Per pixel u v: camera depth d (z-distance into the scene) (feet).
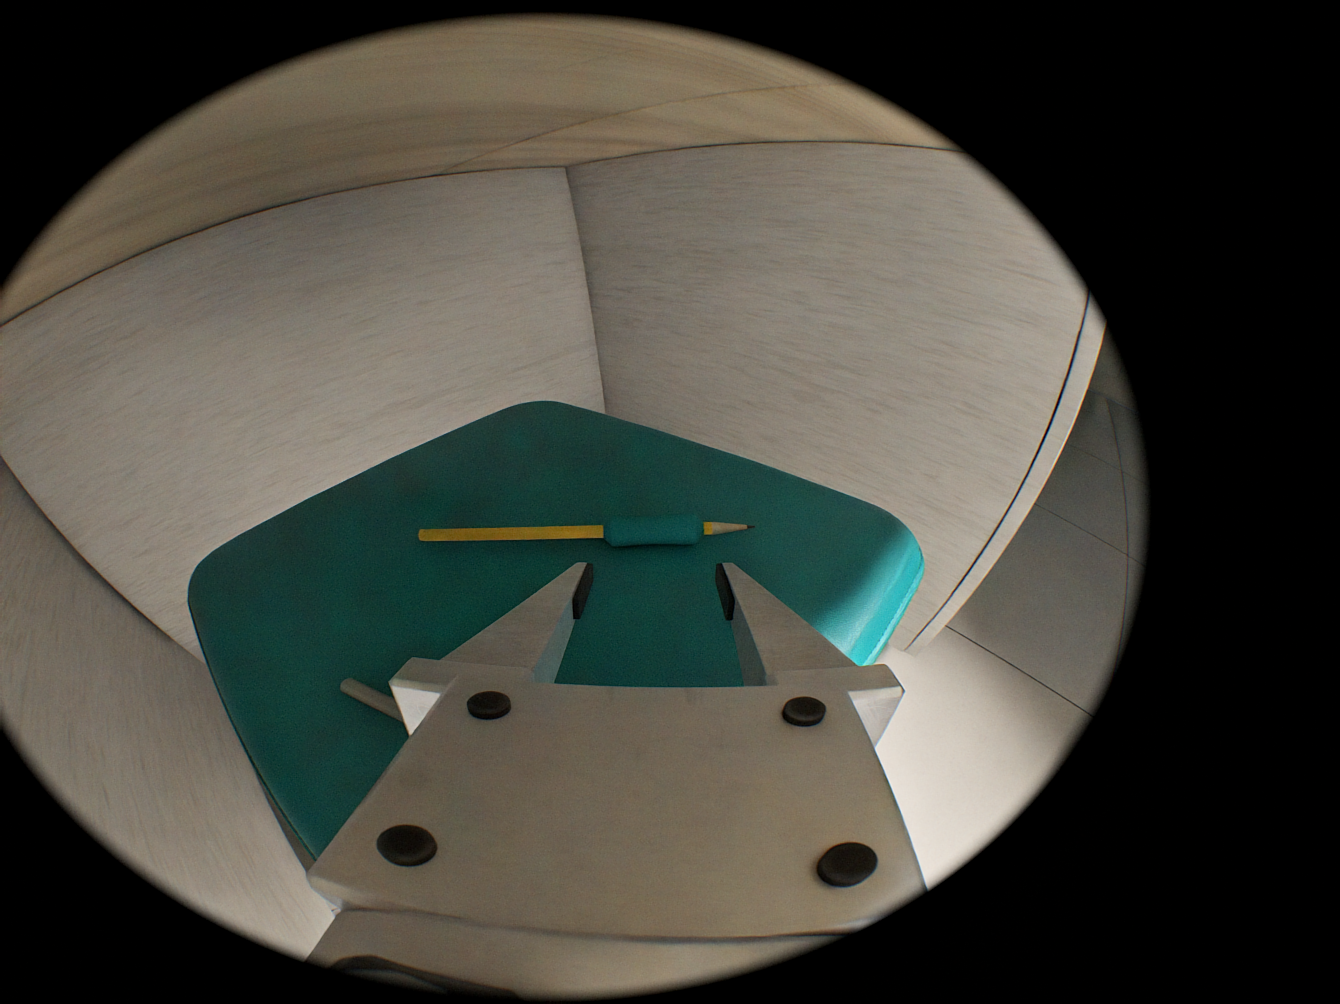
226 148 0.383
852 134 0.585
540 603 0.430
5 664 0.556
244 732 0.510
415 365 1.610
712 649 0.547
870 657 0.524
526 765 0.166
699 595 0.625
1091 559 1.932
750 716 0.183
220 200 0.683
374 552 0.797
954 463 1.021
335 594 0.719
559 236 1.597
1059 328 0.567
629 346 1.879
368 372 1.524
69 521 1.091
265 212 1.000
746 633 0.354
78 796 0.500
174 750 1.027
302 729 0.509
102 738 0.743
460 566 0.745
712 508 0.778
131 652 1.198
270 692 0.560
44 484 0.982
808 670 0.256
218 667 0.610
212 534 1.473
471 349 1.698
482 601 0.676
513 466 0.968
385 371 1.558
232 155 0.424
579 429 1.071
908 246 0.774
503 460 0.994
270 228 1.044
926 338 0.902
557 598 0.441
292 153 0.530
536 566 0.723
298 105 0.320
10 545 0.789
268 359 1.296
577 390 2.095
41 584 0.874
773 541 0.687
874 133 0.533
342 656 0.611
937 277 0.768
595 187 1.408
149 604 1.416
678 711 0.195
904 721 1.608
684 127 0.734
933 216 0.659
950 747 1.401
